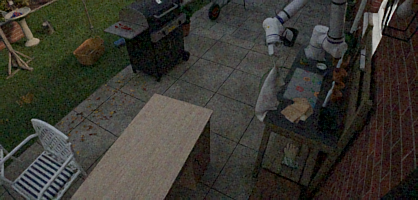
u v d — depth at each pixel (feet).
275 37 5.105
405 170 2.219
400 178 2.257
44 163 6.263
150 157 5.307
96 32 14.740
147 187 4.789
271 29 5.155
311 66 7.148
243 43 13.411
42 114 9.655
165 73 11.522
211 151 8.369
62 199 7.003
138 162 5.212
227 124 9.231
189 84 10.922
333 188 4.847
